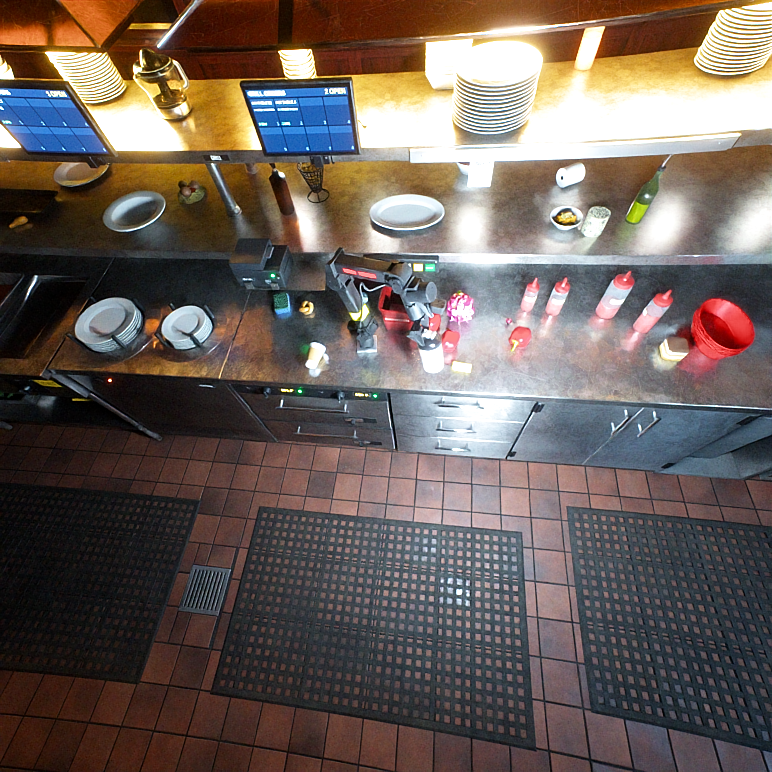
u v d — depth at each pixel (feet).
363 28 3.959
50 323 6.991
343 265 4.154
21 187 6.714
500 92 4.049
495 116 4.252
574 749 5.533
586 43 4.724
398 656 6.178
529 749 5.559
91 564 7.278
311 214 5.790
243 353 5.585
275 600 6.711
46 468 8.334
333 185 6.086
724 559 6.462
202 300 6.162
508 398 4.979
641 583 6.384
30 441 8.686
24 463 8.435
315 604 6.630
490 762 5.532
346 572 6.832
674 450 5.957
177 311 5.836
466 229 5.351
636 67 4.829
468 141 4.447
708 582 6.327
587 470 7.343
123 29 4.817
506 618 6.314
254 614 6.635
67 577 7.222
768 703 5.643
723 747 5.464
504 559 6.731
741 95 4.341
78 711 6.250
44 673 6.535
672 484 7.097
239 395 6.032
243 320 5.886
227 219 5.902
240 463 8.012
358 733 5.789
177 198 6.230
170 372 5.532
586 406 5.099
